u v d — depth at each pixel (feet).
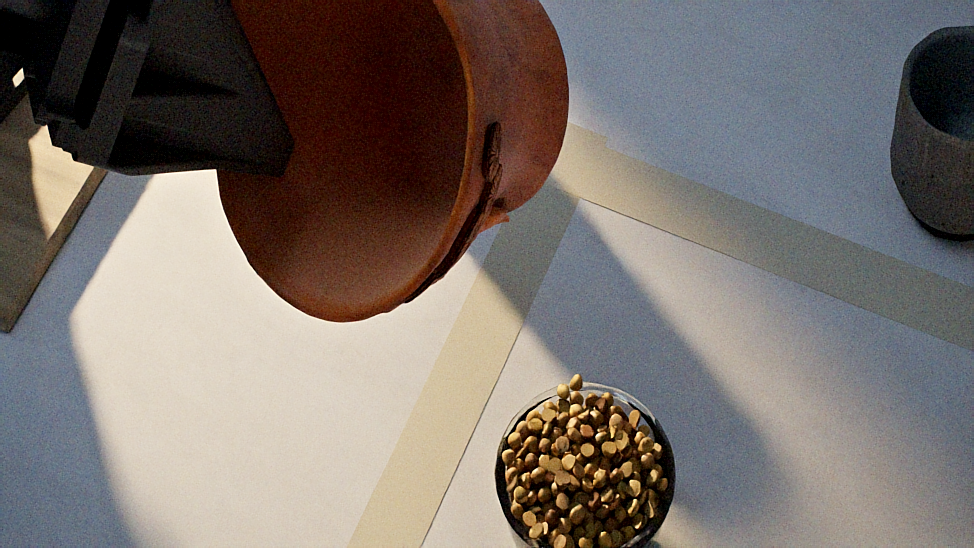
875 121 4.381
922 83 4.222
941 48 4.195
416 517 3.909
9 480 3.974
